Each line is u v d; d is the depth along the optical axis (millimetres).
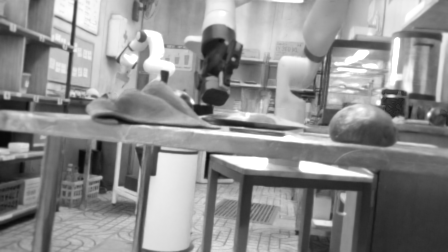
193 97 6702
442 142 1378
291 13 6967
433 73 2082
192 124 678
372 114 672
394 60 2146
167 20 7202
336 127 683
